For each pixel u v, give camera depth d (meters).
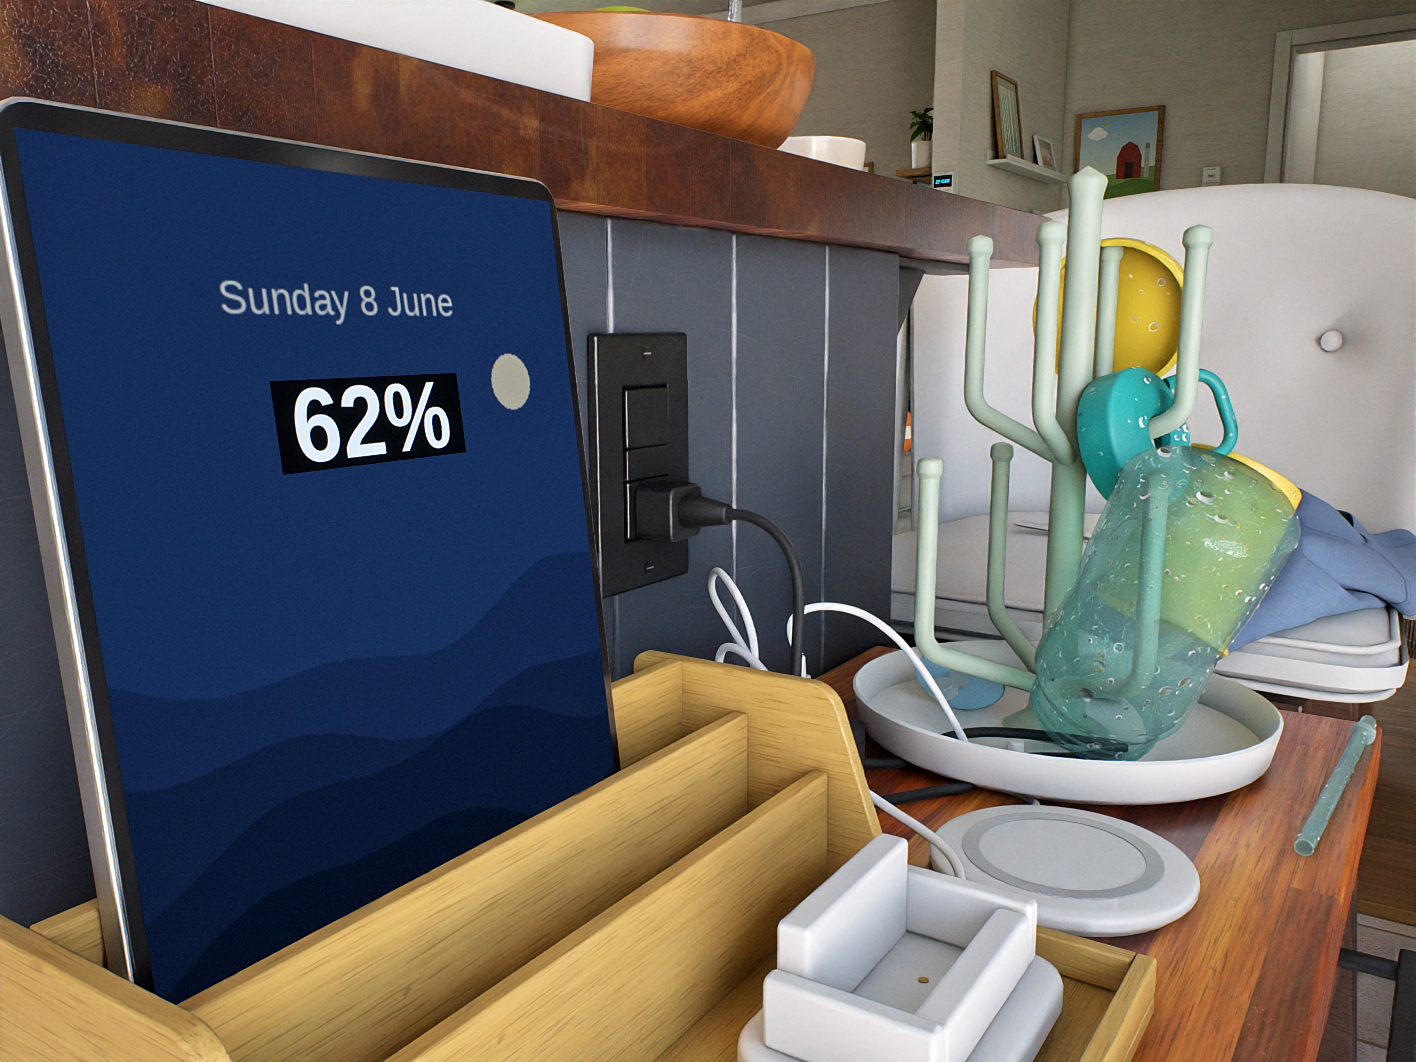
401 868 0.299
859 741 0.519
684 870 0.323
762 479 0.619
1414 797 2.081
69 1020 0.220
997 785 0.499
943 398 1.115
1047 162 5.704
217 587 0.258
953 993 0.297
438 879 0.287
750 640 0.487
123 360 0.241
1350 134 6.740
